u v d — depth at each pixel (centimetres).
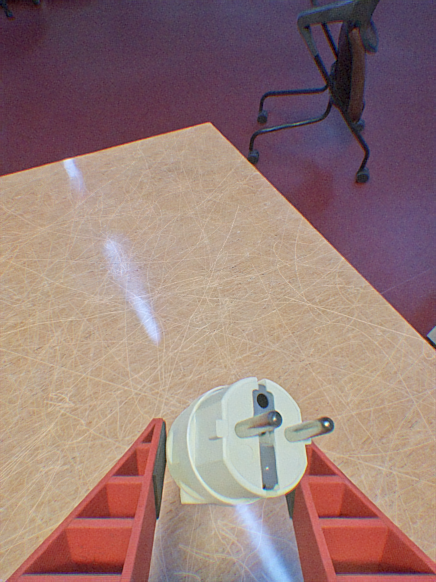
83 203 50.6
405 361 37.0
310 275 43.6
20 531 27.9
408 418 33.6
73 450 31.5
